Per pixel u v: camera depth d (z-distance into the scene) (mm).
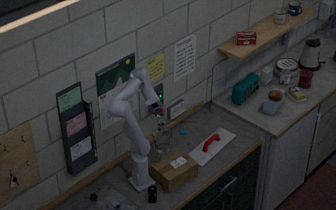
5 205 3082
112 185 3508
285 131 3966
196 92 4021
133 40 3270
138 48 3336
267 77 4315
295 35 4773
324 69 4546
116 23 3103
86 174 3490
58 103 3030
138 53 3356
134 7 3155
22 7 1314
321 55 4713
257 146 3848
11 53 2666
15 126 2882
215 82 4137
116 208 3292
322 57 4688
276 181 4271
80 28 2920
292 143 4177
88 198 3361
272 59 4651
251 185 4064
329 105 4390
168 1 3353
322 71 4523
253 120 4024
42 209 3296
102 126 3389
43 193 3267
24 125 2896
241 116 4060
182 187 3495
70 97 3075
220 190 3630
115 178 3557
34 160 3062
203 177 3565
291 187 4576
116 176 3571
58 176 3302
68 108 3101
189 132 3916
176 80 3763
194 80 3933
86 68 3081
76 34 2918
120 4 3062
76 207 3305
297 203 4606
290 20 4279
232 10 3914
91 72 3124
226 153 3744
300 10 4405
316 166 4796
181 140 3848
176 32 3543
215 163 3667
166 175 3422
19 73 2753
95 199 3337
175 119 3938
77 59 3003
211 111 4266
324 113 4385
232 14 3930
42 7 1348
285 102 4194
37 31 2724
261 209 4446
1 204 3054
